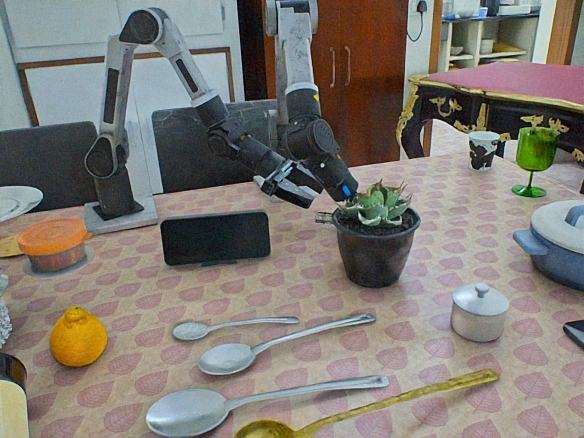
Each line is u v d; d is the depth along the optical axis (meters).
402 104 2.677
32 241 0.721
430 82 2.208
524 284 0.755
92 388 0.593
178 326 0.683
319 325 0.661
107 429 0.535
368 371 0.599
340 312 0.711
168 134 1.223
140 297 0.770
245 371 0.608
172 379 0.601
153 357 0.640
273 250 0.891
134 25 0.841
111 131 0.949
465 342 0.639
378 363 0.611
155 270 0.844
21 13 2.139
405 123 2.381
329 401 0.558
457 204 1.039
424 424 0.522
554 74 2.209
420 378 0.584
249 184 1.204
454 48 5.376
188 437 0.521
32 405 0.571
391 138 2.746
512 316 0.684
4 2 2.106
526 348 0.623
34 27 2.174
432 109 2.277
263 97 2.547
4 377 0.518
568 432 0.504
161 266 0.856
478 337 0.632
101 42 2.294
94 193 1.178
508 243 0.875
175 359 0.634
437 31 2.742
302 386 0.565
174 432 0.520
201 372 0.610
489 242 0.882
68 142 1.130
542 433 0.504
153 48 2.369
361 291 0.758
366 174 1.231
